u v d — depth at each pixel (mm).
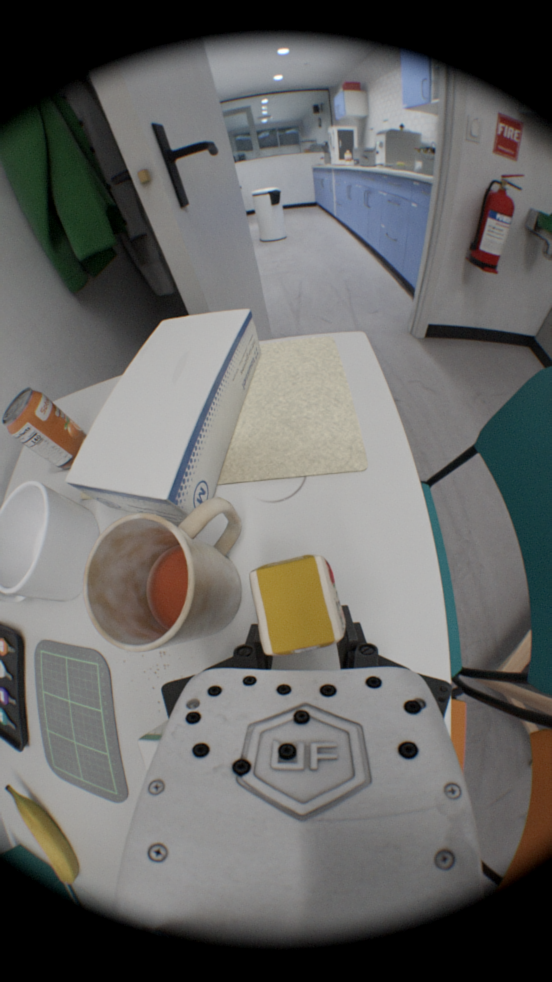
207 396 208
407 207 1051
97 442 209
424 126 740
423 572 193
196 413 200
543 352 1102
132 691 182
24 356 355
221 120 344
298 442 258
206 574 143
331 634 97
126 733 164
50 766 138
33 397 218
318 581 107
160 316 919
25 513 230
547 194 352
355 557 208
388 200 1191
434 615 177
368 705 71
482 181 452
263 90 1298
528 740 462
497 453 319
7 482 338
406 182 908
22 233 248
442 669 158
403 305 1512
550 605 216
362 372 290
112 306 617
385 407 265
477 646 691
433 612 179
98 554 145
